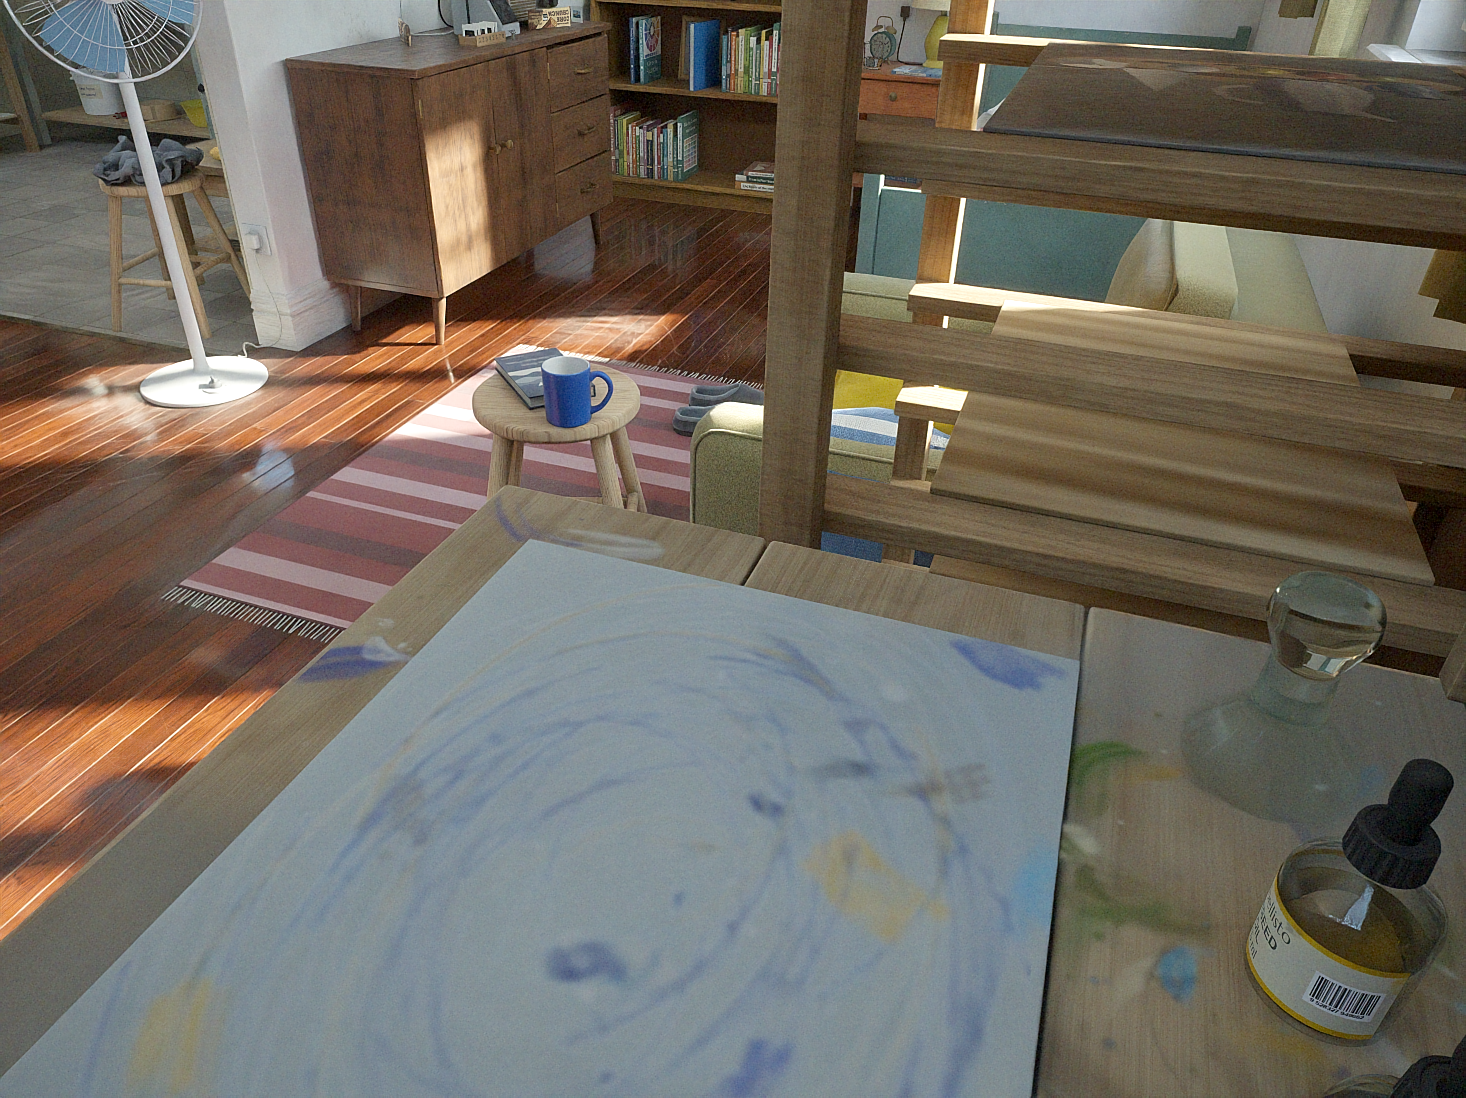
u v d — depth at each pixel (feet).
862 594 1.835
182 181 10.007
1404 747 1.533
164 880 1.287
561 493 7.980
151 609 6.669
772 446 2.073
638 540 1.964
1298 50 9.098
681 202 15.143
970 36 3.062
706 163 15.613
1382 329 4.859
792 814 1.373
